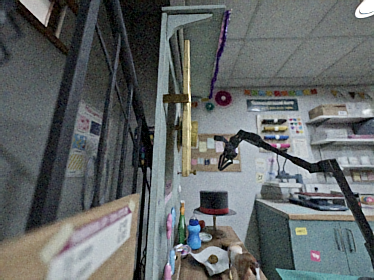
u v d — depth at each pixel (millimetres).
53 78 1109
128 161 1949
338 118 1774
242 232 1698
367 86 2075
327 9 1113
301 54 1543
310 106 2036
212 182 1844
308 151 1890
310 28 1262
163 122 524
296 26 1246
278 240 1285
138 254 532
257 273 393
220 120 2037
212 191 921
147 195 1836
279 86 2116
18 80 887
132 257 296
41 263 119
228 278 534
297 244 1114
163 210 520
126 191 1857
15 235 870
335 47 1453
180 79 941
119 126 2074
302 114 2013
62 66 1185
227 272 565
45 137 1048
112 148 1914
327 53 1528
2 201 811
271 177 1830
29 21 936
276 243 1316
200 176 1867
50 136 211
